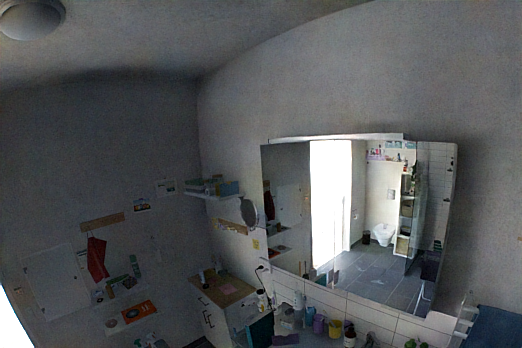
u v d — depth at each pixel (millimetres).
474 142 667
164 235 1813
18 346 1508
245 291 1798
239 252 1874
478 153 668
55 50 583
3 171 760
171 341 1967
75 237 1246
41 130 923
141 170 1569
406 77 755
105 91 1203
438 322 914
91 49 734
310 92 1060
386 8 689
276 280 1632
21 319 898
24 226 934
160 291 1843
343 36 855
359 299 1192
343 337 1278
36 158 939
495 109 580
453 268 830
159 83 1497
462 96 644
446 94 680
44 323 1053
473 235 750
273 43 1109
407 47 707
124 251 1560
